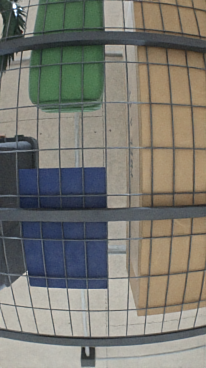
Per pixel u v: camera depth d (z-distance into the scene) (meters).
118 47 1.008
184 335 0.465
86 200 0.443
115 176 1.061
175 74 0.424
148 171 0.440
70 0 0.398
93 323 1.129
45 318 1.124
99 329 1.133
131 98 0.548
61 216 0.409
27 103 1.026
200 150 0.438
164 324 1.137
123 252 1.069
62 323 1.127
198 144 0.437
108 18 0.991
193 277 0.461
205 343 1.163
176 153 0.438
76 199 0.443
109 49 1.008
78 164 0.972
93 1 0.406
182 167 0.440
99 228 0.448
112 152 1.052
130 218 0.411
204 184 0.444
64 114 1.034
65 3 0.403
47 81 0.423
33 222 0.446
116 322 1.130
